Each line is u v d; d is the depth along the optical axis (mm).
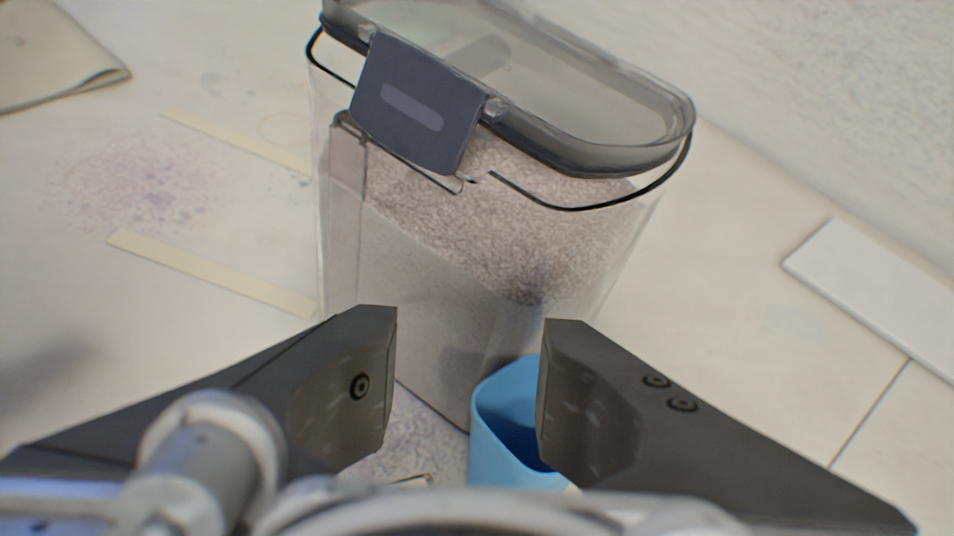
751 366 566
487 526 61
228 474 79
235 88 690
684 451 110
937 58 641
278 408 113
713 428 119
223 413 85
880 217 732
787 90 745
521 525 62
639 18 830
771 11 724
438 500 65
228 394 88
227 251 547
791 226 704
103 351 469
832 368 581
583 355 147
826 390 564
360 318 158
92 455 95
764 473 105
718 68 788
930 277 675
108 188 569
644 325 575
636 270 618
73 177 570
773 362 574
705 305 604
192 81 684
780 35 727
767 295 628
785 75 740
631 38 848
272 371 126
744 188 734
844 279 650
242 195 592
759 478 104
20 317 475
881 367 593
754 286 633
